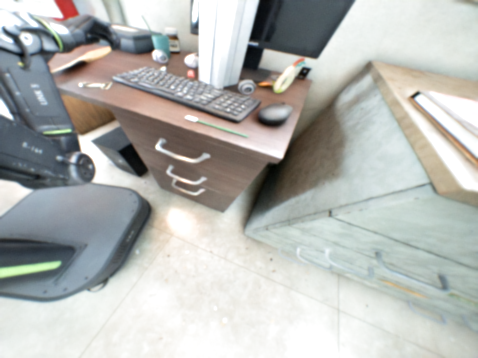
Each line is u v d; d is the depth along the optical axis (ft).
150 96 1.216
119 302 1.948
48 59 1.012
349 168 0.940
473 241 0.601
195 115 1.100
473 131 0.546
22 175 0.705
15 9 2.862
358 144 0.996
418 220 0.618
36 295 1.411
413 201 0.544
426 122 0.684
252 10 1.091
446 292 0.890
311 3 1.189
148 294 2.029
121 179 3.159
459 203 0.481
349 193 0.820
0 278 1.031
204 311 1.979
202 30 1.185
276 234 1.661
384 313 2.169
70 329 1.756
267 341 1.864
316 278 2.363
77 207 1.983
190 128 0.989
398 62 1.621
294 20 1.291
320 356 1.830
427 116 0.724
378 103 1.054
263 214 2.047
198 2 1.403
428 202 0.523
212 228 2.697
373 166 0.774
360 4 1.409
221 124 1.060
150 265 2.242
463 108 0.711
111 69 1.493
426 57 1.524
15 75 0.789
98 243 1.741
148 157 1.855
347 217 0.806
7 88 0.784
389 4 1.353
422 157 0.565
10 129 0.632
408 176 0.586
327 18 1.222
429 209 0.548
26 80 0.824
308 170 1.503
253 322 1.961
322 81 2.013
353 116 1.283
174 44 1.977
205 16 1.103
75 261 1.606
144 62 1.733
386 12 1.393
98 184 2.239
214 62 1.323
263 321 1.977
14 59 0.777
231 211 2.953
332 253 1.469
